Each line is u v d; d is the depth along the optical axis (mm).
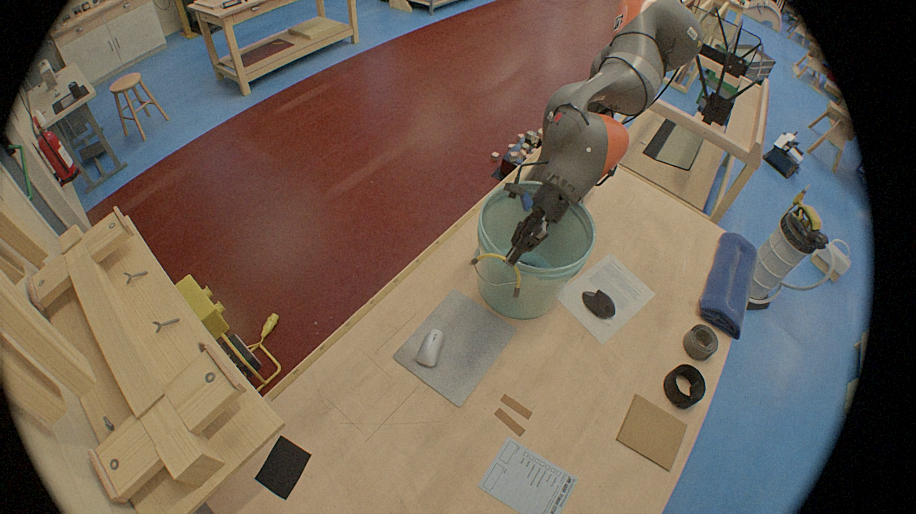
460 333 1119
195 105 3418
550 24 4712
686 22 711
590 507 838
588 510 834
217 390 650
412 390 1022
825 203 2849
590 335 1122
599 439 940
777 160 3057
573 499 852
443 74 3696
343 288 2211
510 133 3118
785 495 1450
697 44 735
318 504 840
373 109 3293
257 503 830
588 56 4147
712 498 1505
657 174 2503
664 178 2481
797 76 4841
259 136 3069
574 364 1068
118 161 2802
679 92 3800
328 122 3174
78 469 499
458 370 1053
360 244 2401
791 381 1838
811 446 1585
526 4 5186
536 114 3308
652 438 928
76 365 485
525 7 5093
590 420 971
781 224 1833
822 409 1708
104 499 506
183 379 657
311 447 922
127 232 883
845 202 2895
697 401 965
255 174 2783
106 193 2689
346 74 3686
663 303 1189
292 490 856
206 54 4155
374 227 2484
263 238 2418
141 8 3788
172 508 586
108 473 536
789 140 2973
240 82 3365
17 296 411
